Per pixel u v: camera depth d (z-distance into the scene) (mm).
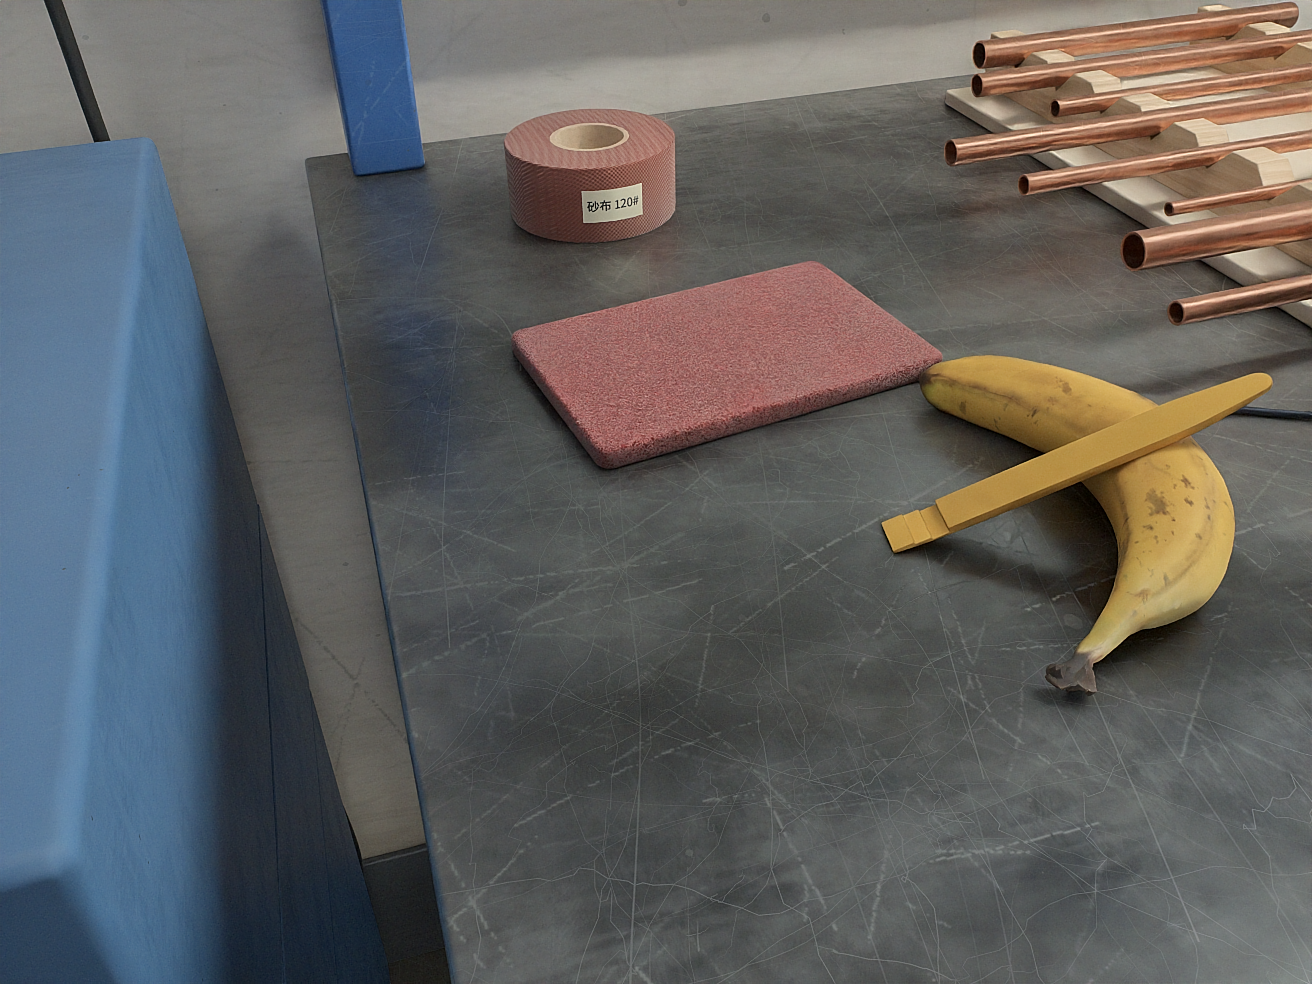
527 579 371
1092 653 324
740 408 432
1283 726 315
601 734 318
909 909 273
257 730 538
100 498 345
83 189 536
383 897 1095
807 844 288
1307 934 266
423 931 1143
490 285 537
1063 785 301
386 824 1051
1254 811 293
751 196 614
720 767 308
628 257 558
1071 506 395
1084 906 273
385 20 604
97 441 368
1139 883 278
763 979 260
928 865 283
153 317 480
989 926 269
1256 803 295
